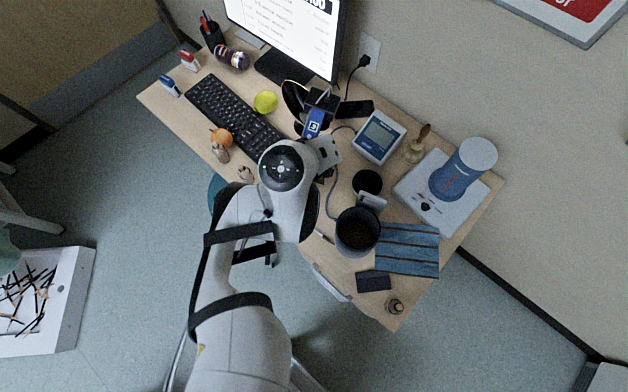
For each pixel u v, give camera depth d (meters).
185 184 1.733
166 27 1.978
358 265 0.834
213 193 1.125
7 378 1.374
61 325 1.356
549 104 0.664
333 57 0.850
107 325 1.456
